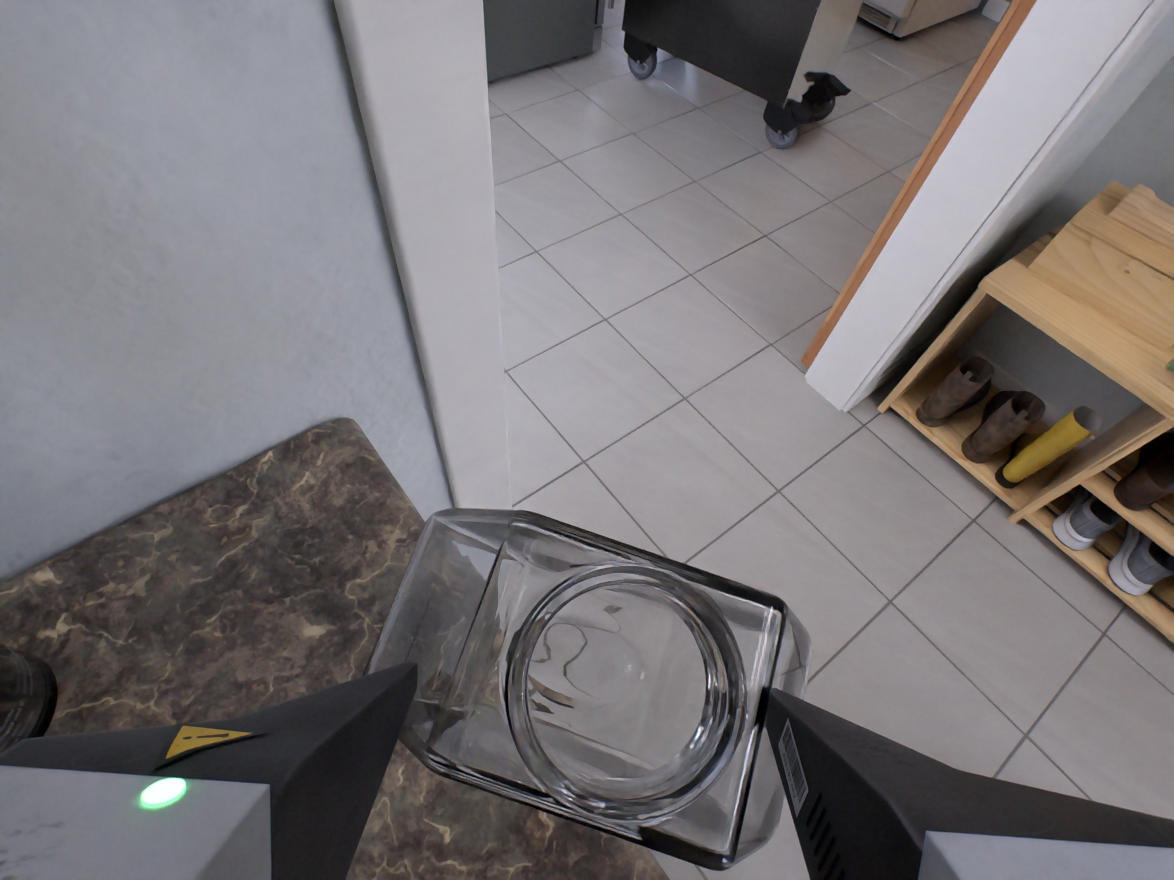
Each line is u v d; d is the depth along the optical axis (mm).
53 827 62
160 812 65
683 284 1788
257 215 258
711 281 1804
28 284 223
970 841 68
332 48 230
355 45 223
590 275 1777
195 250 253
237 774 75
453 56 248
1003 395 1542
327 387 357
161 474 326
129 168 217
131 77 199
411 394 412
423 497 524
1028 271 1221
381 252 312
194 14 198
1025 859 66
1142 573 1273
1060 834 74
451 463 485
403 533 337
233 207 250
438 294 340
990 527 1429
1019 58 925
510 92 2268
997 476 1439
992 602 1328
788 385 1613
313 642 302
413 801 270
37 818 63
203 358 291
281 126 239
